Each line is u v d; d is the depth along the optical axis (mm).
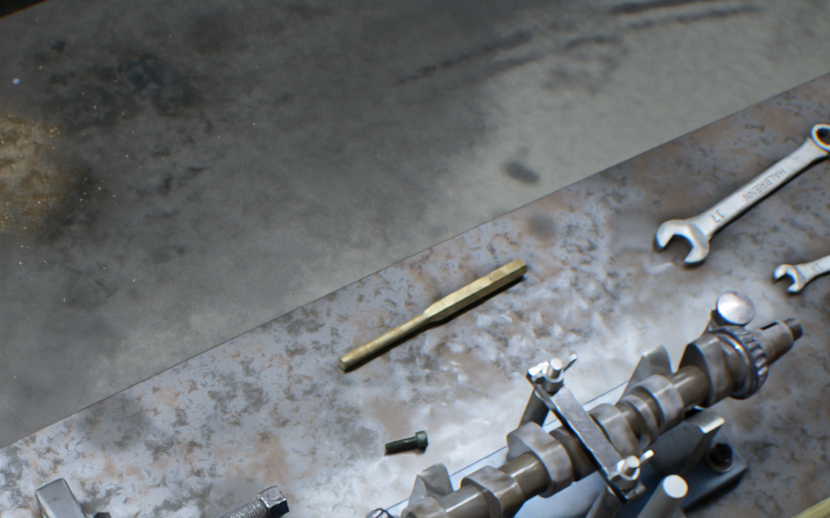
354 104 2105
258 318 1908
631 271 839
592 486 753
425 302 827
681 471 734
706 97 2128
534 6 2225
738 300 764
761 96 2134
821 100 919
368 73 2139
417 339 814
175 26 2193
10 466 774
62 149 2061
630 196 869
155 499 764
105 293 1930
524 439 682
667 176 878
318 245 1969
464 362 806
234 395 795
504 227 855
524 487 671
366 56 2158
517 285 833
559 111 2103
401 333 806
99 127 2083
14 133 2079
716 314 772
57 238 1978
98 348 1885
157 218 1994
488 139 2071
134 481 769
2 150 2062
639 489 654
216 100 2109
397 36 2182
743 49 2188
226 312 1913
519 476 671
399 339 814
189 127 2081
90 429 785
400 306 825
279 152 2056
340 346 811
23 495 765
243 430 784
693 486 753
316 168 2040
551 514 745
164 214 1998
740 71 2161
